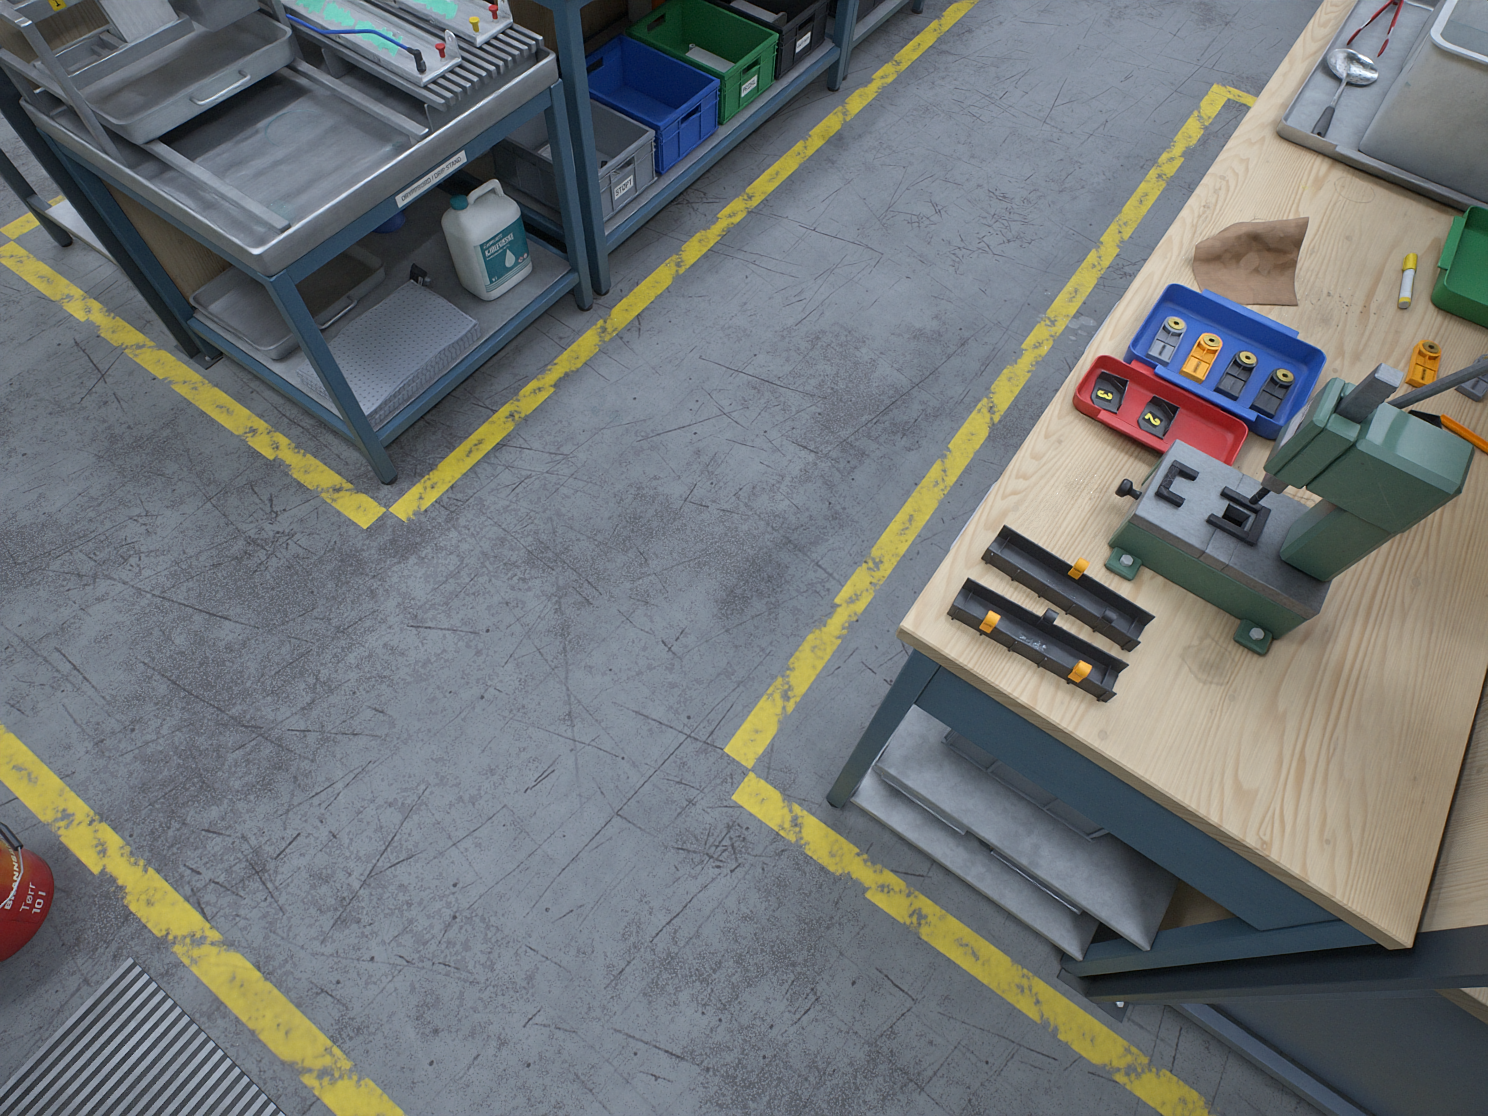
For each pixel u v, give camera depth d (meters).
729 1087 1.577
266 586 2.040
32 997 1.600
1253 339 1.325
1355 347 1.340
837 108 3.075
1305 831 0.960
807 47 2.903
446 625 2.010
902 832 1.692
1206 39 3.408
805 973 1.677
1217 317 1.335
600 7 2.946
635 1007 1.635
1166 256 1.426
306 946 1.662
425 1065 1.573
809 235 2.735
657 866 1.764
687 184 2.621
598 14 2.956
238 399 2.312
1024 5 3.475
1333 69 1.704
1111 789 1.057
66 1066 1.545
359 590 2.045
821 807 1.838
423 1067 1.572
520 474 2.231
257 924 1.678
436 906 1.708
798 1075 1.591
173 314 2.254
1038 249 2.750
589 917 1.710
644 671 1.975
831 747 1.905
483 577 2.077
